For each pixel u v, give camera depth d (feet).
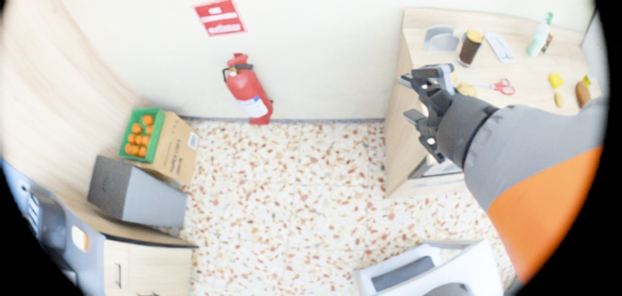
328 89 4.344
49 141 2.413
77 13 2.921
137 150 4.118
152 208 3.553
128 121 4.536
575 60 1.834
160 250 2.810
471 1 2.347
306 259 3.702
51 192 2.079
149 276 2.251
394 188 3.316
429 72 0.771
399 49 3.306
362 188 4.467
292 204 4.505
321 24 3.099
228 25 3.236
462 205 3.673
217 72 4.220
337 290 3.141
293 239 4.019
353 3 2.751
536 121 0.337
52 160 2.389
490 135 0.444
